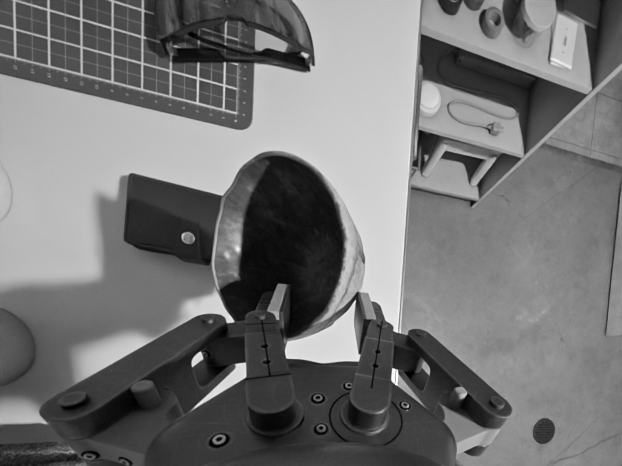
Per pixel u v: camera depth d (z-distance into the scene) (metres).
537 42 0.676
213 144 0.287
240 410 0.072
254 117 0.294
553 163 1.405
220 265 0.159
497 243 1.365
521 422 1.482
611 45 0.680
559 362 1.511
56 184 0.260
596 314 1.545
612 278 1.535
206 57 0.272
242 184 0.142
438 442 0.076
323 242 0.182
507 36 0.657
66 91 0.256
